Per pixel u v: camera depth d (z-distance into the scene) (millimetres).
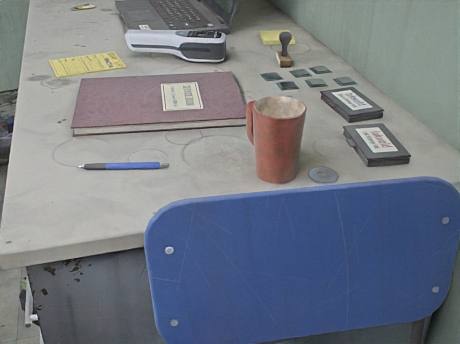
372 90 1100
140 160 864
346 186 642
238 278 663
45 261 697
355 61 1197
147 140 920
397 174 832
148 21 1423
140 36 1209
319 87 1112
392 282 705
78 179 817
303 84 1125
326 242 665
